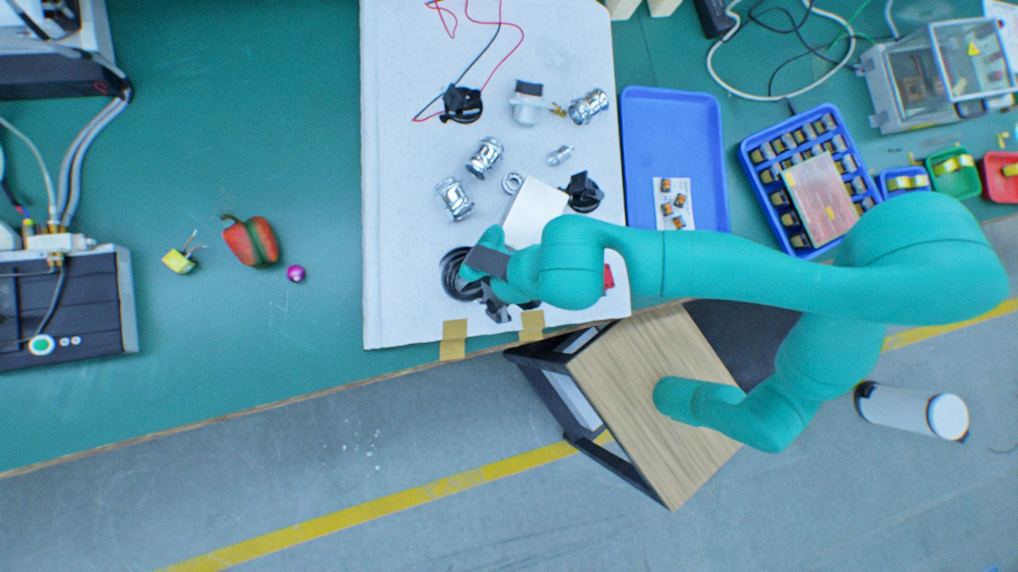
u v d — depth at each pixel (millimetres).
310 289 813
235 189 804
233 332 778
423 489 1528
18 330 669
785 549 1799
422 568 1501
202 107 806
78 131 761
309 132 842
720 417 786
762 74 1086
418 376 1565
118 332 699
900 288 369
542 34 932
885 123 1128
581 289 451
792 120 1051
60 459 708
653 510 1697
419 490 1525
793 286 400
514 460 1604
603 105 887
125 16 795
